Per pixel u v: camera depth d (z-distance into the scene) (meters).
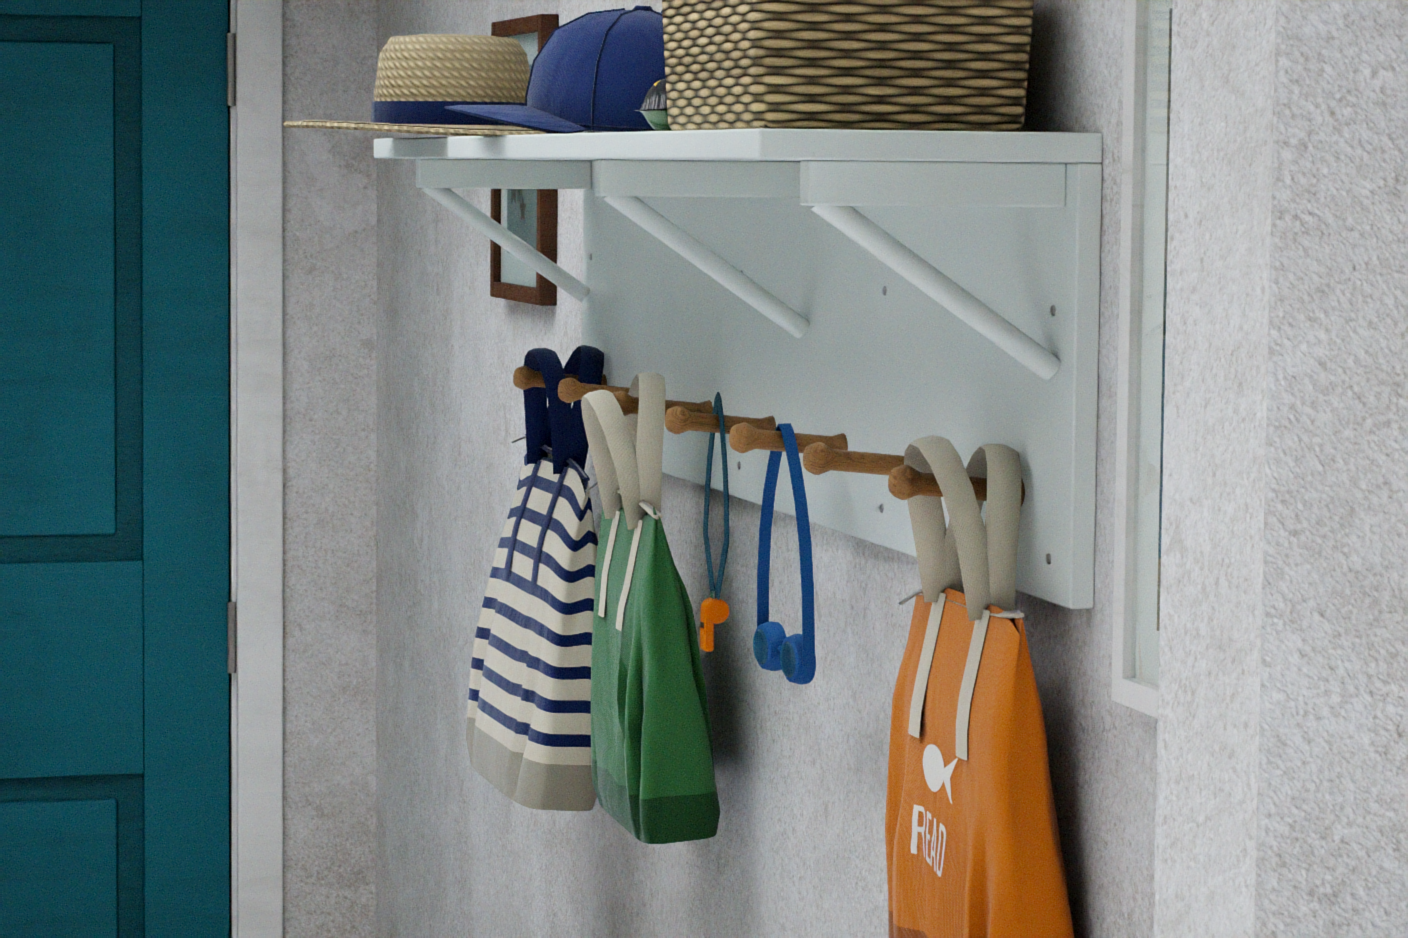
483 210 4.256
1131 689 2.263
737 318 3.135
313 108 4.909
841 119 2.357
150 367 4.880
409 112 3.335
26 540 4.867
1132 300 2.258
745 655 3.189
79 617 4.883
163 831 4.939
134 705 4.914
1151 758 2.284
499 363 4.180
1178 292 1.730
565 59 3.021
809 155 2.294
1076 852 2.413
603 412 3.173
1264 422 1.636
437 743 4.575
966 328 2.559
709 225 3.219
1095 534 2.372
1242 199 1.656
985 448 2.440
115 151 4.855
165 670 4.921
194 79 4.863
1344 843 1.663
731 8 2.404
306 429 4.944
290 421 4.937
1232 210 1.667
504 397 4.156
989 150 2.327
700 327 3.254
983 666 2.395
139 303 4.881
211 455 4.913
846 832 2.908
